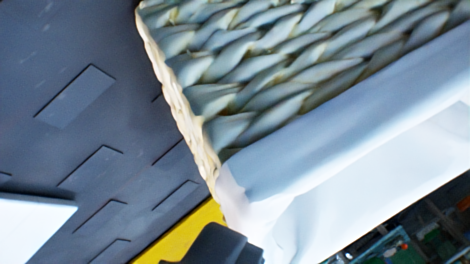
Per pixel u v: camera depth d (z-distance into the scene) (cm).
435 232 580.6
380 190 28.0
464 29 16.8
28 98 23.2
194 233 48.3
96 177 31.8
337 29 18.8
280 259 23.1
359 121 14.9
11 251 31.3
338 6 19.8
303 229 27.2
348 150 14.3
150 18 20.5
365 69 16.9
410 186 28.2
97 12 21.5
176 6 20.7
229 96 17.0
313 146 14.5
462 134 29.8
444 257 528.9
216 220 48.9
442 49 16.3
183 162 36.7
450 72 15.5
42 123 25.1
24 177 27.7
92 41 22.6
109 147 30.0
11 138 24.7
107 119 27.7
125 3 21.9
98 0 21.0
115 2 21.6
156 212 41.0
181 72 17.8
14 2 18.8
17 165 26.6
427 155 29.0
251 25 19.4
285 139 14.8
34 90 23.0
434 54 16.2
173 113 29.5
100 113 27.0
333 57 17.7
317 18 19.2
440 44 16.5
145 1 21.4
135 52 24.7
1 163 25.8
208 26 19.5
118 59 24.5
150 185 36.7
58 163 28.4
